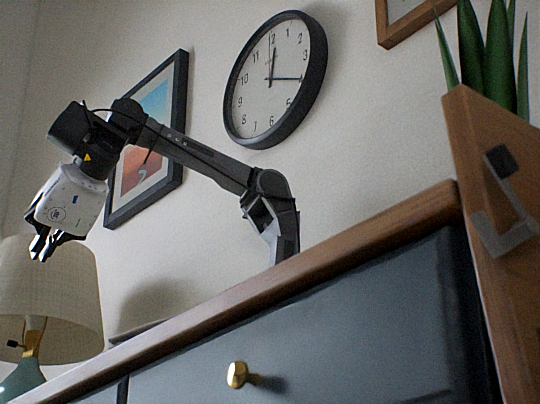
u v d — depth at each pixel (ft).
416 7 5.241
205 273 6.229
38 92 10.006
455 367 2.362
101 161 4.918
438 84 5.026
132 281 6.989
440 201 2.514
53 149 9.132
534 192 2.608
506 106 3.712
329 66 5.889
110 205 7.522
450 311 2.435
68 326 6.922
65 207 5.021
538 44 4.561
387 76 5.393
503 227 2.397
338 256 2.775
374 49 5.577
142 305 6.751
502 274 2.293
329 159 5.565
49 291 6.163
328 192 5.466
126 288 7.026
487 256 2.346
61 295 6.188
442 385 2.362
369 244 2.694
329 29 6.027
